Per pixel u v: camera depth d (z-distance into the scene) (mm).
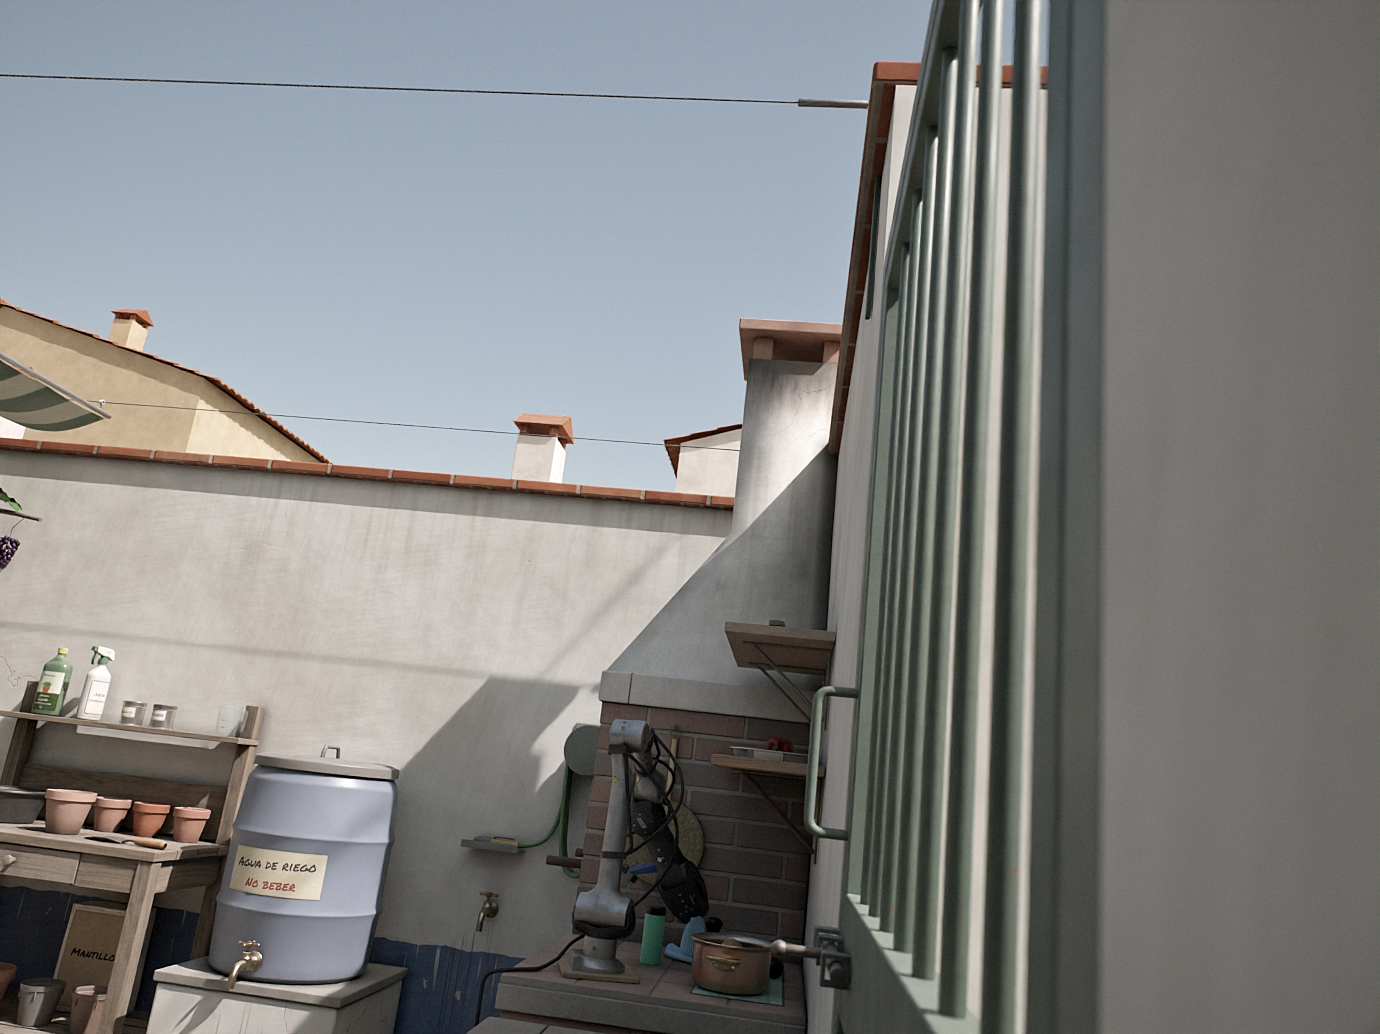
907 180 1080
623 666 2631
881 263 1464
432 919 3503
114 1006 3045
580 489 3841
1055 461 312
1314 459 149
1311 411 151
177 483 4046
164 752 3753
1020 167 485
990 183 603
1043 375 339
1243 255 180
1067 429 296
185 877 3353
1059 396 314
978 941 1157
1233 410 179
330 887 3101
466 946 3469
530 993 1859
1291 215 163
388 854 3328
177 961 3546
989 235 594
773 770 1935
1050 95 366
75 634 3913
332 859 3116
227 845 3572
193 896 3601
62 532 4036
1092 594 257
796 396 3129
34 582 3989
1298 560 151
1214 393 188
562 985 1862
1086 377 280
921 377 916
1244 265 180
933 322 814
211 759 3729
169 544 3978
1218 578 179
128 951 3085
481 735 3659
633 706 2591
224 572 3924
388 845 3307
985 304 583
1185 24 222
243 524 3971
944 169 850
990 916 399
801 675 2600
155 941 3571
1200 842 178
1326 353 148
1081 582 268
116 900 3623
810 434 3091
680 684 2584
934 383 799
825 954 963
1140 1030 199
